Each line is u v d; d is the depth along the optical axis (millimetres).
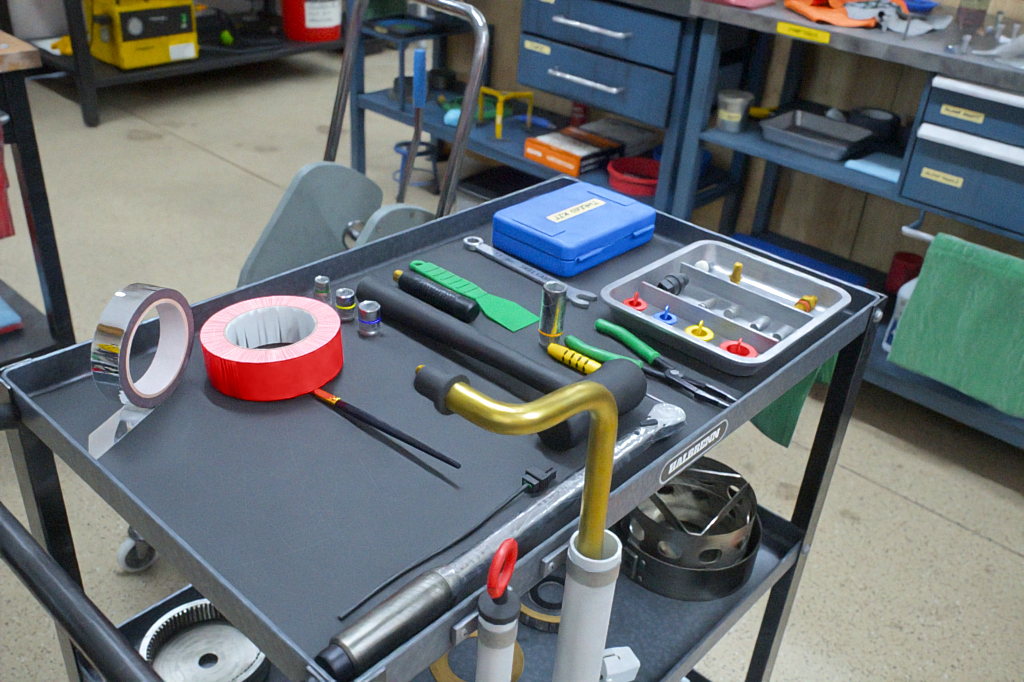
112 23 3708
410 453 757
